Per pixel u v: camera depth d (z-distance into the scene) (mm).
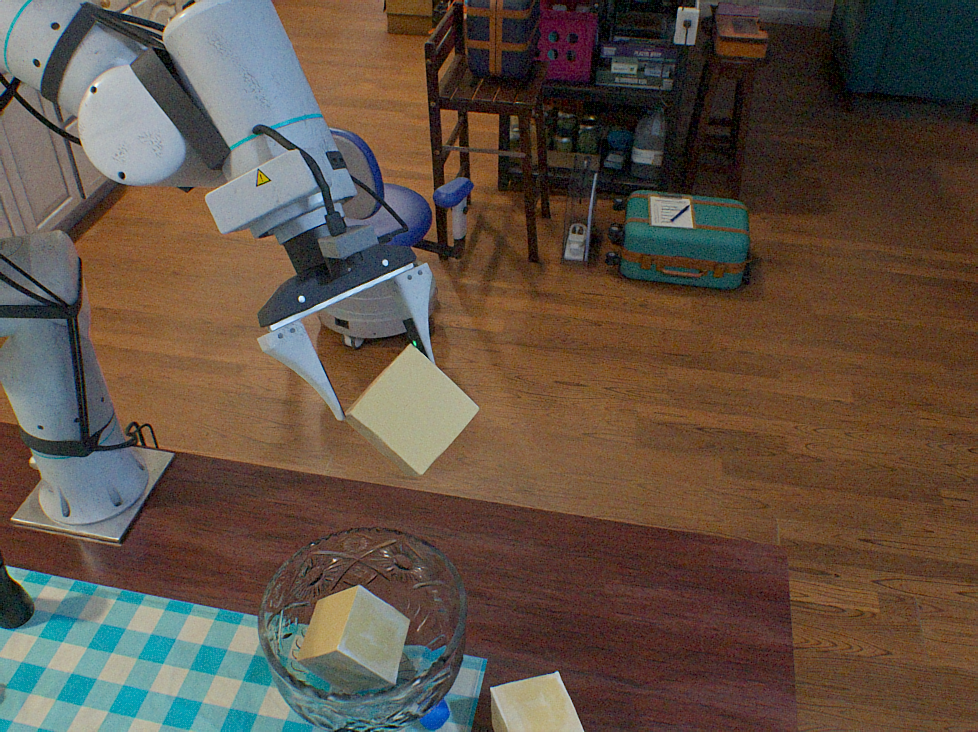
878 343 2900
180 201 3574
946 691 1929
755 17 3284
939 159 3953
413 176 3751
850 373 2779
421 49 4907
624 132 3736
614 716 1063
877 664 1983
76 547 1250
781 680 1101
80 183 3318
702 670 1112
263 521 1293
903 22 3985
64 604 1174
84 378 1167
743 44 3122
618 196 3637
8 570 1215
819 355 2847
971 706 1901
